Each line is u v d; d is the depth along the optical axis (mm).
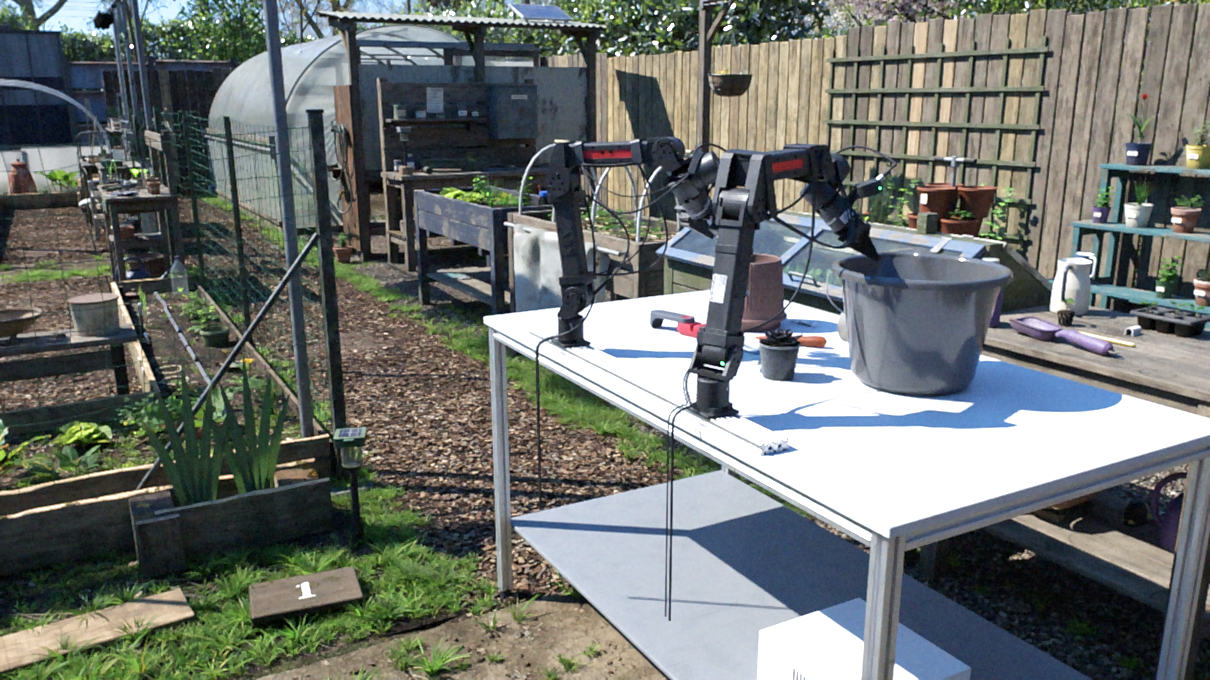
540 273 4759
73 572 2898
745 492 2912
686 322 2345
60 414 3878
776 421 1731
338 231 10400
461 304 6688
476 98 8387
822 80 7172
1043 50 5539
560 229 2122
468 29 8681
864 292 1844
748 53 7876
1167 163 5035
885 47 6603
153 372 4694
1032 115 5687
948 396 1872
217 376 3212
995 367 2072
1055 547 2545
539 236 4679
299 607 2601
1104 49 5250
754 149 7972
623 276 4192
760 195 1652
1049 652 2463
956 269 2017
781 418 1747
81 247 9331
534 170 8267
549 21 9362
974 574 2867
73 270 7889
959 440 1632
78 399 4592
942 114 6257
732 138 8208
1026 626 2597
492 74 8732
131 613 2620
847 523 1404
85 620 2586
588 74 9178
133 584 2839
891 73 6584
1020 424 1710
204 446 3019
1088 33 5321
